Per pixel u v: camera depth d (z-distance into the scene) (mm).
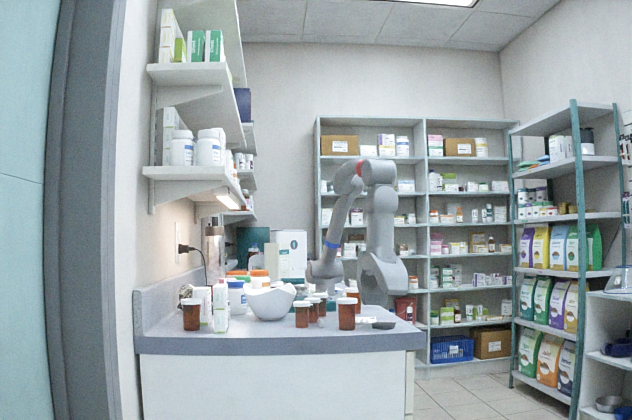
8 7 637
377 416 1057
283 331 1124
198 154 1134
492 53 4258
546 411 2707
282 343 1054
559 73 3267
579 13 2916
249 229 3686
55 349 786
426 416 2887
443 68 4214
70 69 838
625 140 2476
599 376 2398
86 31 845
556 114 2793
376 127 4115
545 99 3497
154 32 1245
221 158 1205
